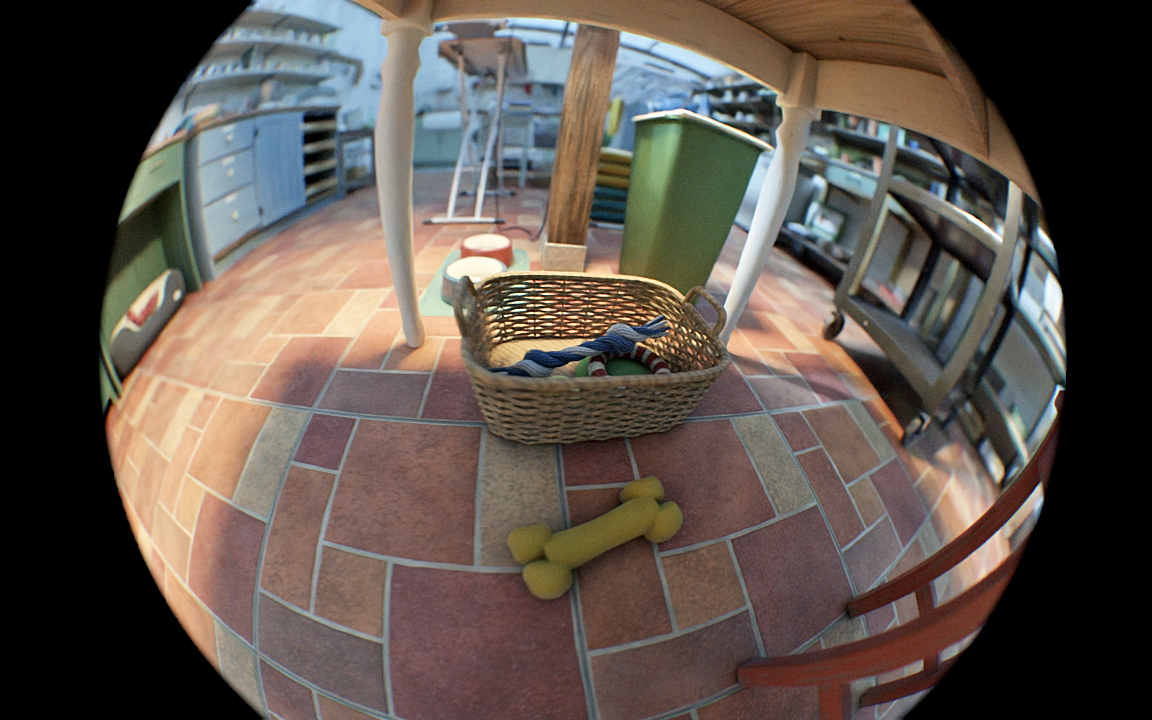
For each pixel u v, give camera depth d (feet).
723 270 4.090
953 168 1.062
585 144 2.243
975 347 0.834
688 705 0.505
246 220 2.626
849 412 1.946
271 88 1.689
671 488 1.324
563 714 0.486
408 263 1.475
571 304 1.982
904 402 2.225
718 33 0.821
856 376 2.444
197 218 1.360
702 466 1.441
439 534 0.986
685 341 1.781
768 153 6.105
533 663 0.651
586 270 3.162
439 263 2.885
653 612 0.853
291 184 3.680
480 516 1.095
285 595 0.489
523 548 0.908
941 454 1.543
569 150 2.264
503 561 0.960
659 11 0.756
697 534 1.138
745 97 8.034
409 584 0.786
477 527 1.054
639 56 10.430
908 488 1.266
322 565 0.693
